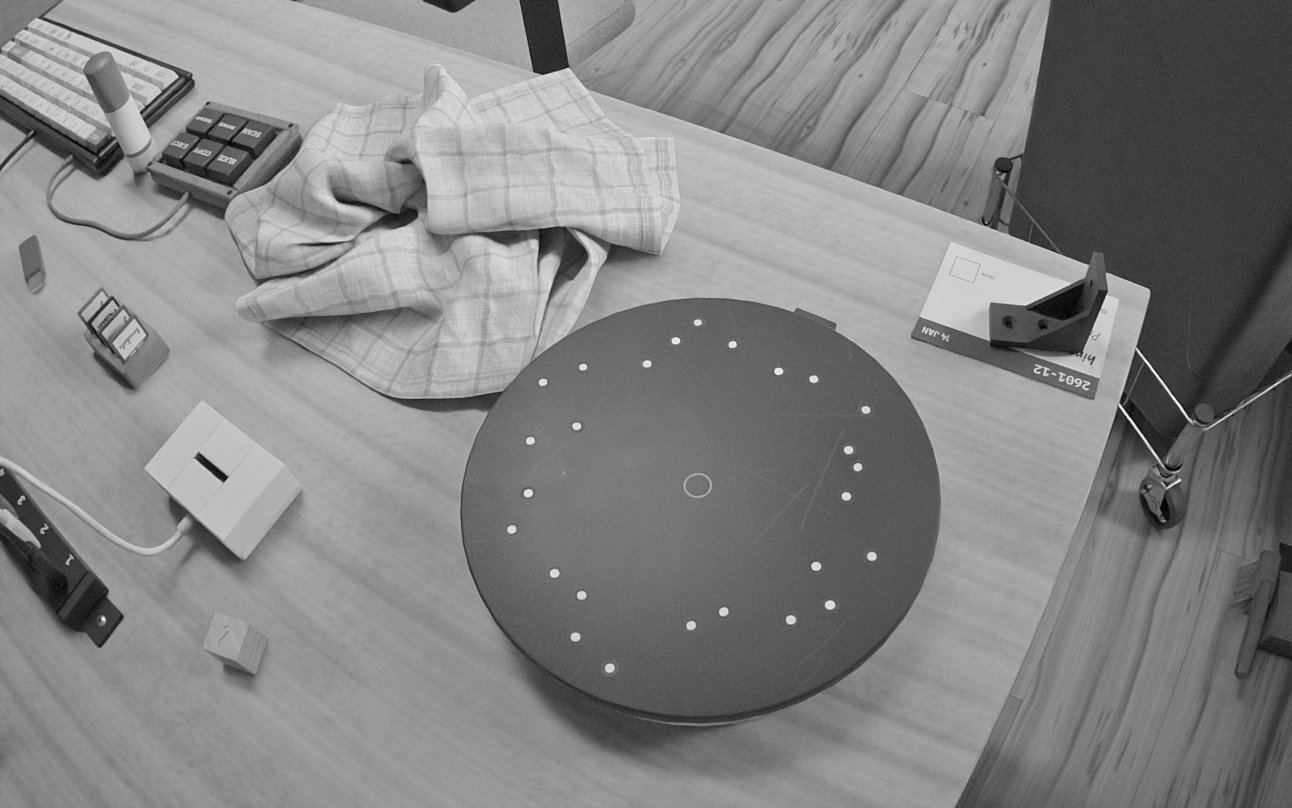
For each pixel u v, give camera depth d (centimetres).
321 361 47.7
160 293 51.4
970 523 40.1
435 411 45.4
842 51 184.7
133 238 54.6
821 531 36.5
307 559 39.9
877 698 35.0
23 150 62.9
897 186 158.9
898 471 38.1
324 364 47.6
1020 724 98.3
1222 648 100.8
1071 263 49.8
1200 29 80.3
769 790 32.7
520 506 37.8
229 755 33.0
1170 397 103.0
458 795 32.6
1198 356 97.3
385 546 40.5
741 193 54.5
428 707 35.3
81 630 36.5
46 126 62.0
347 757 33.5
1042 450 42.3
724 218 53.2
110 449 43.9
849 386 41.1
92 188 58.7
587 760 33.8
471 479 38.7
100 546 39.8
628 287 50.2
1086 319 43.7
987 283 49.2
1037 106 115.6
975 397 44.6
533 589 35.3
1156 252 100.1
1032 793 92.0
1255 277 84.7
